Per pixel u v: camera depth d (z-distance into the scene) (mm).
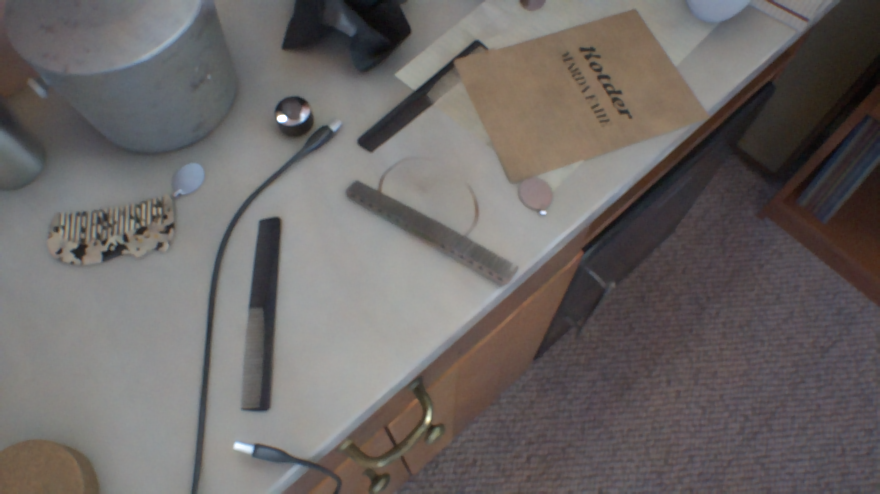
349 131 638
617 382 1401
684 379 1400
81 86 517
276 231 587
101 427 517
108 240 585
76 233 589
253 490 494
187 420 518
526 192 601
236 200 606
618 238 948
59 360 542
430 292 562
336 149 629
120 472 502
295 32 687
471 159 620
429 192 606
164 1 523
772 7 697
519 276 570
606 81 656
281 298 563
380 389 526
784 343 1429
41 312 561
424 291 563
